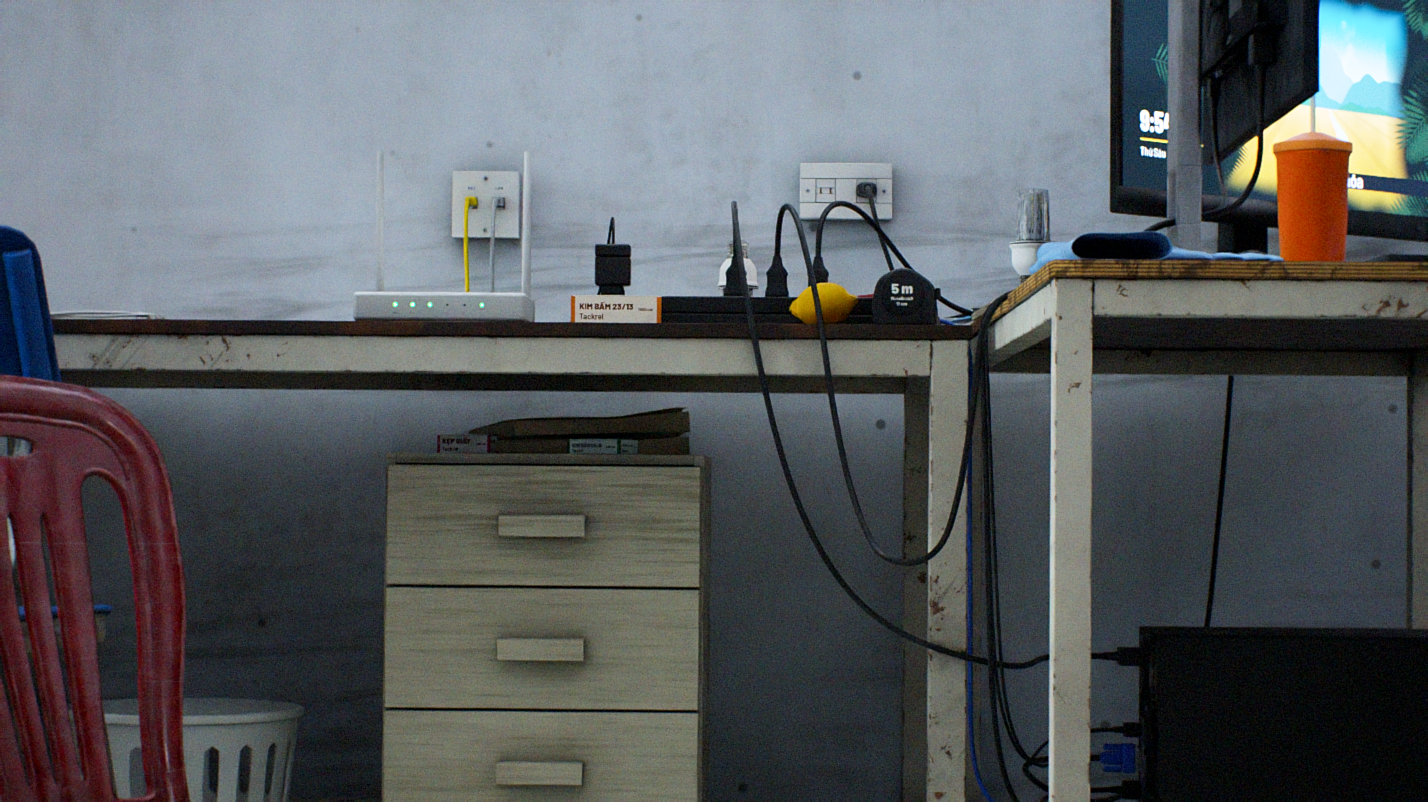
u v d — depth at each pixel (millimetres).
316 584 3873
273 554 3875
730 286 3300
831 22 3880
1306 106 3619
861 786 3853
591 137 3882
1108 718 3850
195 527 3877
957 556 3165
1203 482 3856
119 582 3877
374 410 3877
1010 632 3855
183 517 3878
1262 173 3566
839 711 3856
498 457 3330
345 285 3882
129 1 3897
